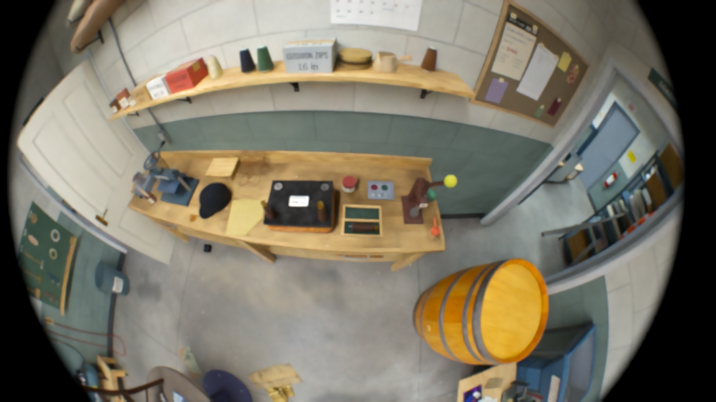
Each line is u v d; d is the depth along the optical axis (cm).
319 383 93.5
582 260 101.9
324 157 115.2
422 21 54.0
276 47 65.4
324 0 50.5
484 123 88.9
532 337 43.2
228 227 89.8
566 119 69.7
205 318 115.5
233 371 88.8
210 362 88.5
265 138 108.4
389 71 61.1
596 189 170.1
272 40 62.7
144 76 62.3
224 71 68.3
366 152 115.2
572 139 69.4
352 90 82.5
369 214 97.5
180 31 49.9
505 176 125.7
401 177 112.7
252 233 89.2
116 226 78.4
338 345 116.5
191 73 56.9
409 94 81.8
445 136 100.2
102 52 34.3
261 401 74.2
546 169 97.6
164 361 69.5
